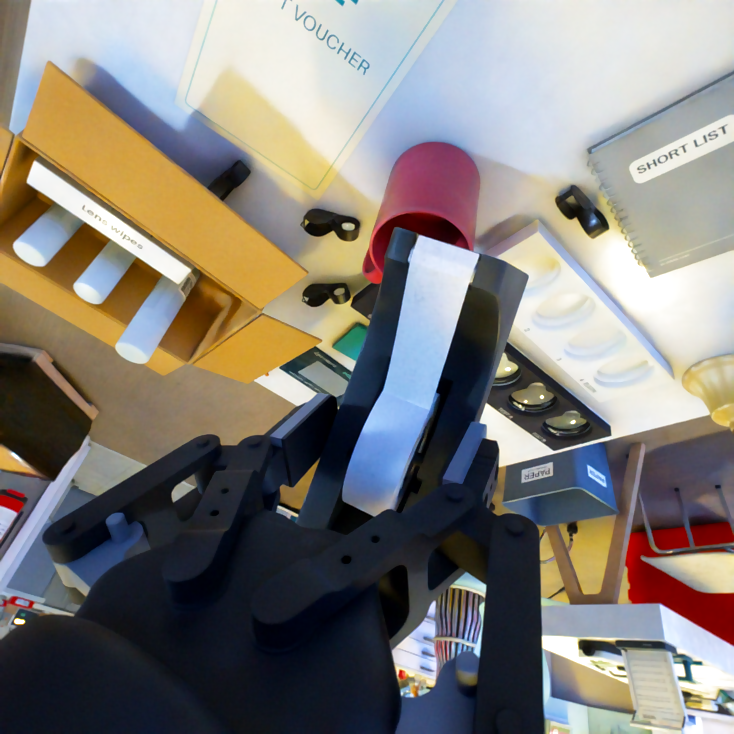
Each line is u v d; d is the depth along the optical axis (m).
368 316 0.553
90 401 2.769
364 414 0.191
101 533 0.139
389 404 0.175
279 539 0.128
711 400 0.520
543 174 0.400
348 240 0.469
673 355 0.532
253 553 0.124
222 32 0.362
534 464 1.993
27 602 3.847
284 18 0.346
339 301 0.540
